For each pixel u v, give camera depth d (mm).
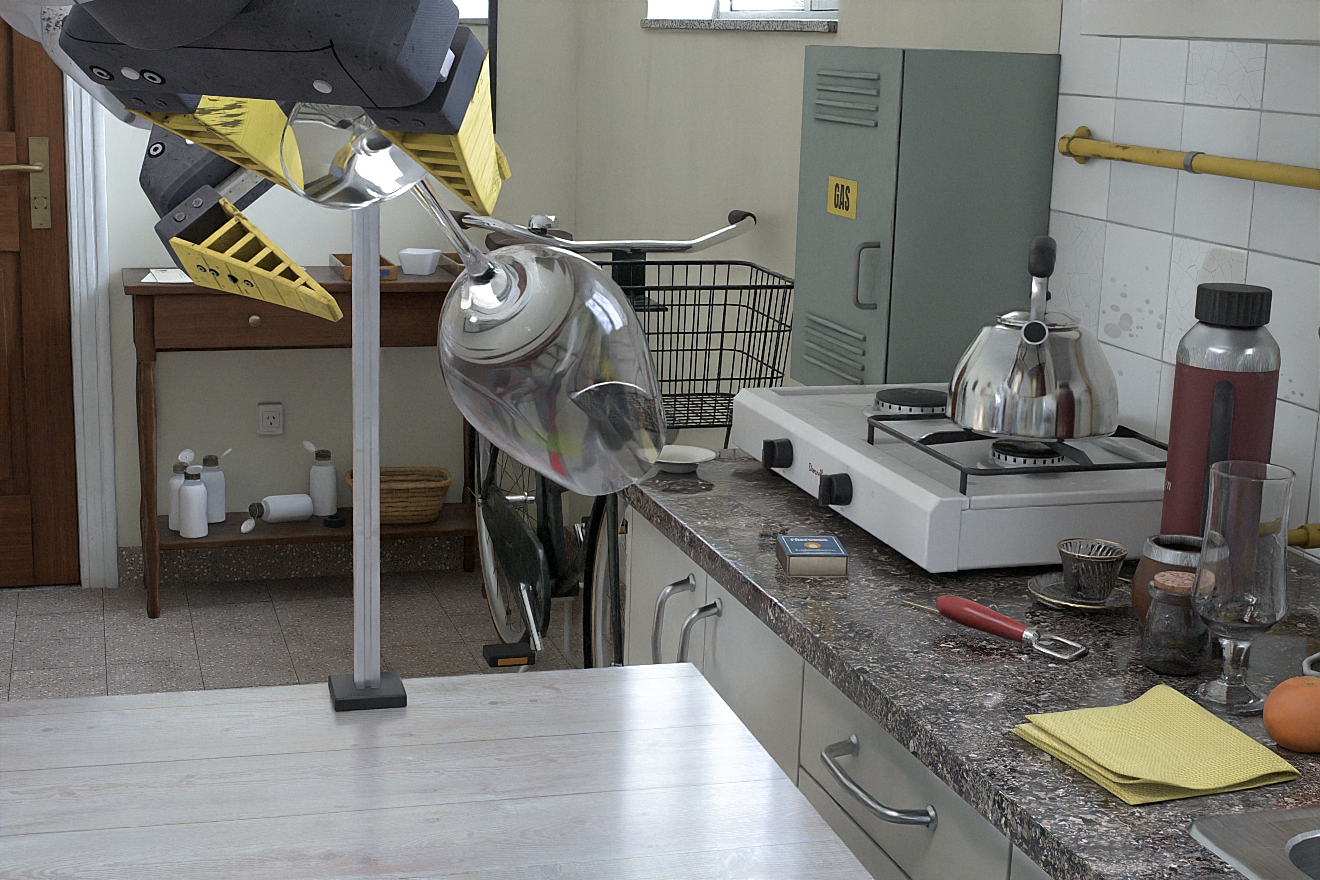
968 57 2345
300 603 4543
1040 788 1301
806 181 2635
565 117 4710
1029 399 1856
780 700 1823
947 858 1473
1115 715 1408
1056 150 2405
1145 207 2207
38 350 4458
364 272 1486
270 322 4300
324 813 1336
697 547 1929
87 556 4589
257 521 4571
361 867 1252
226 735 1476
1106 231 2294
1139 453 1979
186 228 759
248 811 1335
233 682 3984
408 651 4220
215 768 1410
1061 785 1307
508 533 3912
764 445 2085
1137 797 1278
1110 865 1181
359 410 1505
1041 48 2432
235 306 4269
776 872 1265
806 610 1691
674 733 1512
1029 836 1256
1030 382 1840
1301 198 1921
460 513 4707
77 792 1357
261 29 519
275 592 4624
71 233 4414
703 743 1492
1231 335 1653
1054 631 1652
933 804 1494
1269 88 1966
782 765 1824
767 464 2090
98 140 4378
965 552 1776
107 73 576
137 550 4619
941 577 1808
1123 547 1728
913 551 1788
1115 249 2275
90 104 4362
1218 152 2060
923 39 2772
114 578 4612
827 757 1604
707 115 3739
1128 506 1819
